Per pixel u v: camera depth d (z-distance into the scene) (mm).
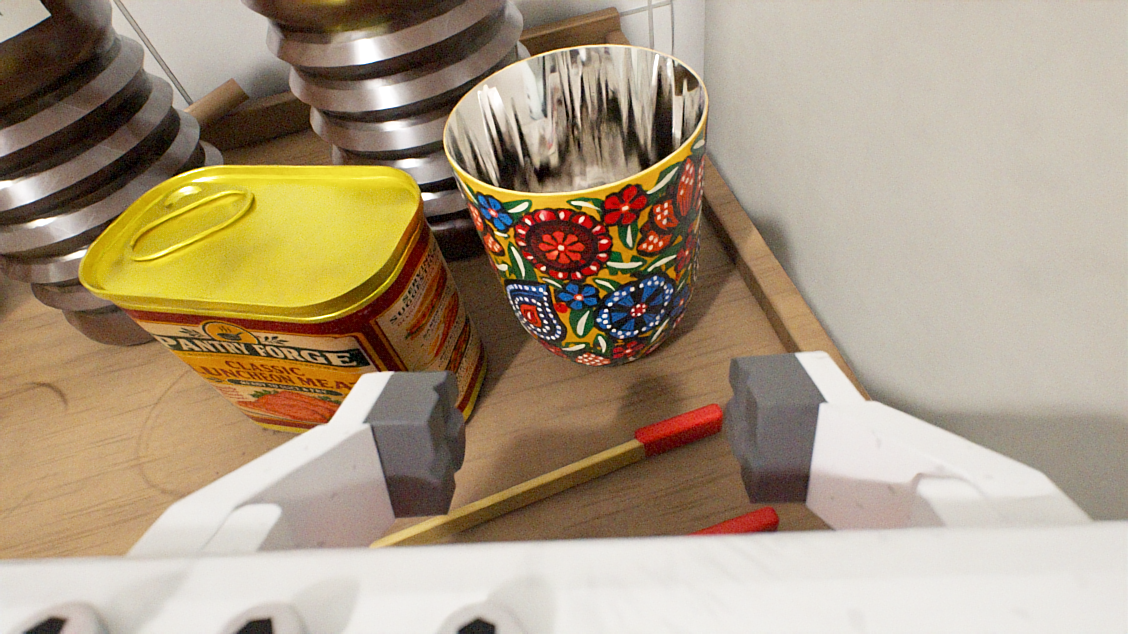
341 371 170
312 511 75
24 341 282
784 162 342
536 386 220
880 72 237
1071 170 167
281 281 156
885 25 226
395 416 82
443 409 92
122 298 159
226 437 227
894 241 258
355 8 183
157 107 232
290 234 168
